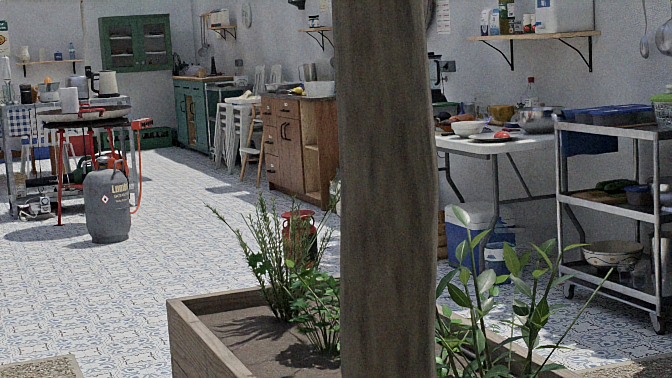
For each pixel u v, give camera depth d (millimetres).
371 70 1075
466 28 6643
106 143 13210
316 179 8232
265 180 9802
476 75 6586
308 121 8155
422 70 1094
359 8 1075
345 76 1093
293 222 2650
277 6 10267
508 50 6181
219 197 8917
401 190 1085
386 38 1074
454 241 5725
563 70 5656
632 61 5083
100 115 7563
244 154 9871
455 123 5433
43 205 8264
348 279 1128
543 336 4431
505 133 5126
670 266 4593
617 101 5231
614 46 5205
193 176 10417
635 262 4801
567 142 4953
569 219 5759
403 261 1100
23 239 7489
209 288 5659
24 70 13086
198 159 11894
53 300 5605
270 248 2801
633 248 4954
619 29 5152
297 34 9787
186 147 13338
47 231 7759
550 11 5268
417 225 1100
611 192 4818
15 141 13150
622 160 5245
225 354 2340
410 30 1084
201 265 6253
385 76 1076
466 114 5917
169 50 13333
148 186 9884
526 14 5643
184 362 2715
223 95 11765
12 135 10295
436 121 5829
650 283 4614
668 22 4687
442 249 5996
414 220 1096
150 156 12529
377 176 1083
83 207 8826
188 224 7688
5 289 5936
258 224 2738
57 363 4487
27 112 10314
